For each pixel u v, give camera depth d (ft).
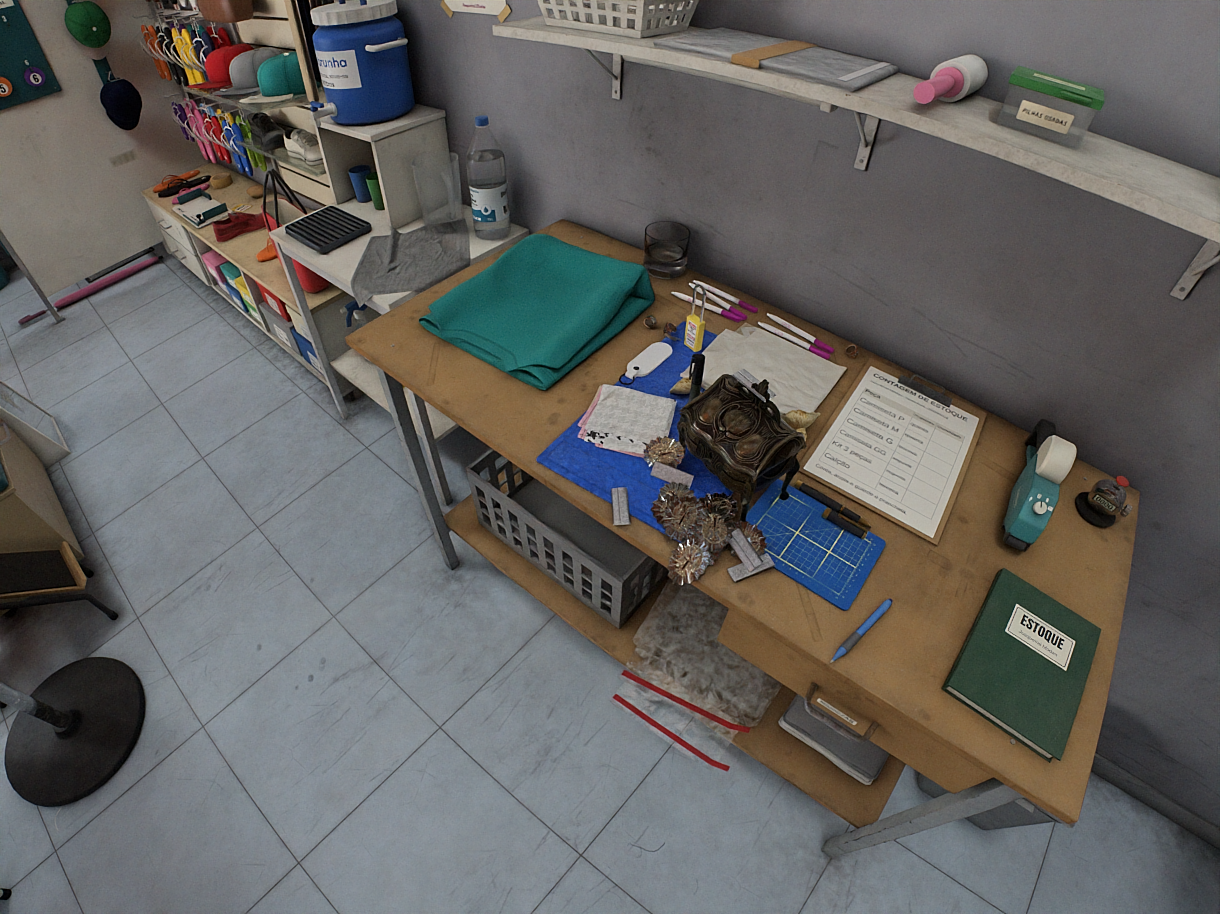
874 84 2.222
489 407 3.062
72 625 4.741
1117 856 3.622
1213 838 3.562
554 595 4.571
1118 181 1.661
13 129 6.519
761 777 4.205
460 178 5.041
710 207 3.639
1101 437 2.777
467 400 3.095
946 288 2.944
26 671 4.388
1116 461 2.783
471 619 5.095
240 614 4.977
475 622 5.077
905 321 3.224
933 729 1.960
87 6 6.162
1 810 3.593
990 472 2.825
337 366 6.094
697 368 2.633
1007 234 2.568
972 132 1.859
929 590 2.366
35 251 7.478
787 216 3.331
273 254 6.467
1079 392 2.740
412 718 4.458
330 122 4.496
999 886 3.562
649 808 4.051
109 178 7.863
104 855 3.495
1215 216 1.539
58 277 7.921
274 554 5.441
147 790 3.852
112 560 5.263
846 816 3.438
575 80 3.657
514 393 3.137
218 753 4.115
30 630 4.662
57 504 5.387
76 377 7.228
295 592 5.174
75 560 4.608
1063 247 2.422
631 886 3.670
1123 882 3.495
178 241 8.177
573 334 3.260
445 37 4.106
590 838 3.894
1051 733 1.871
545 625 5.084
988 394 3.116
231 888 3.466
